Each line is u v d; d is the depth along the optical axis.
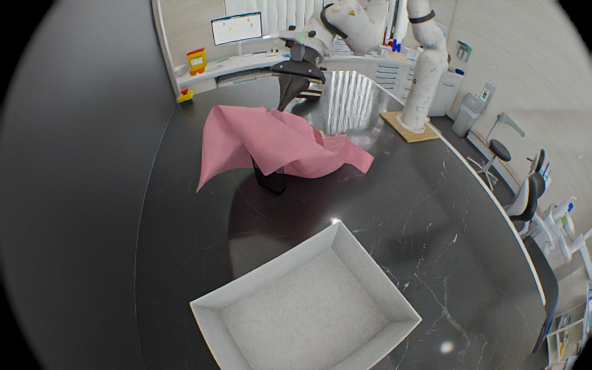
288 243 0.390
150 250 0.357
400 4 1.581
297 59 0.327
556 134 0.808
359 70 1.672
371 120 0.682
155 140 0.565
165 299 0.296
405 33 1.819
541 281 0.548
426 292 0.319
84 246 0.181
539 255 0.683
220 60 1.513
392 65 1.694
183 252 0.364
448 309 0.290
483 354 0.201
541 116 0.974
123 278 0.269
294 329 0.287
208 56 1.502
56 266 0.098
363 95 0.823
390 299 0.258
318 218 0.427
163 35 0.525
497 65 1.336
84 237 0.187
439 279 0.333
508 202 1.590
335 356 0.256
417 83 0.517
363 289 0.332
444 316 0.282
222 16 1.221
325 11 0.280
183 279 0.328
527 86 1.019
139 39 0.370
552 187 1.022
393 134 0.634
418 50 1.930
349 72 1.038
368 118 0.690
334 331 0.285
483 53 1.452
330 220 0.425
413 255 0.371
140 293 0.292
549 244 0.637
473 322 0.259
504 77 1.321
